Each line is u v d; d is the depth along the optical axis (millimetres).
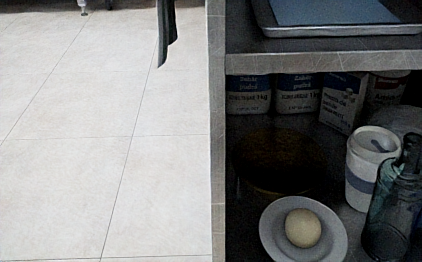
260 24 388
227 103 915
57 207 958
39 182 1032
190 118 1262
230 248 620
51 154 1127
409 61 373
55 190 1007
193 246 855
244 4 483
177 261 825
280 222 652
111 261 829
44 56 1672
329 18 417
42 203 970
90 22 1994
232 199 706
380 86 881
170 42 553
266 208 661
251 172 748
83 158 1109
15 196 992
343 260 597
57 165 1087
